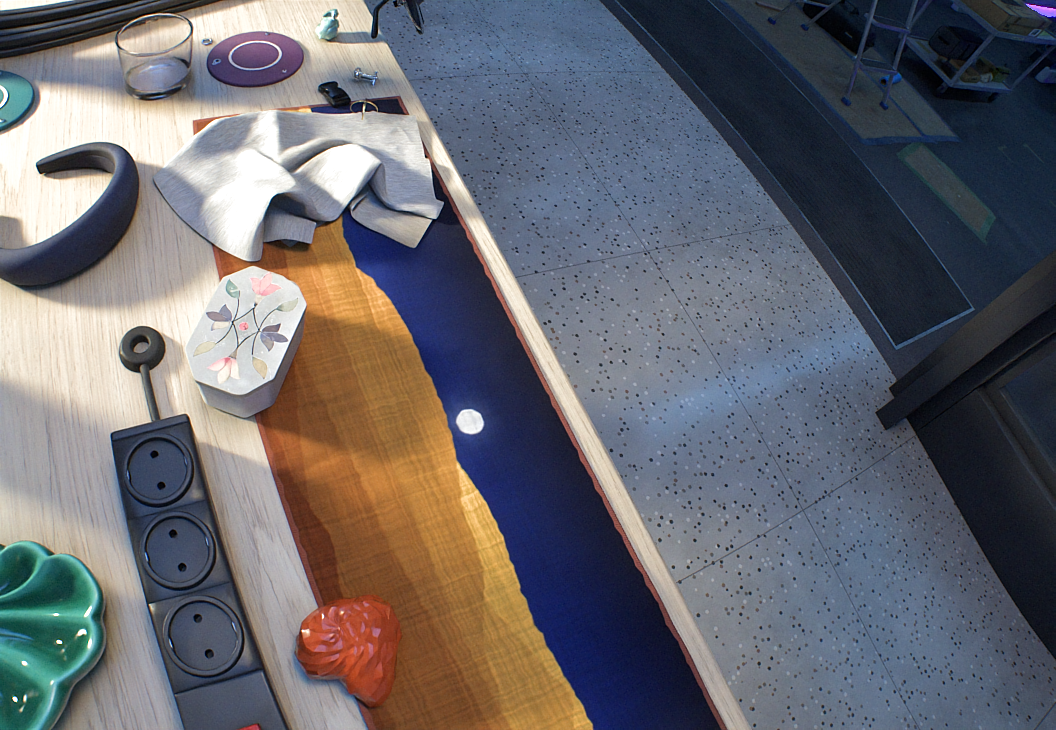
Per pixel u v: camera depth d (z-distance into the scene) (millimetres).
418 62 2276
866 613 1530
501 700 372
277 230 507
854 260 2354
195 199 516
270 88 618
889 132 3173
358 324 495
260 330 425
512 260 1861
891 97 3501
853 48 3696
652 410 1710
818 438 1815
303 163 566
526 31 2596
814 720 1330
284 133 564
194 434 390
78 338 420
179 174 522
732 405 1792
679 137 2445
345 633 341
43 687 277
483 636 392
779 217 2349
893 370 2081
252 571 376
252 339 420
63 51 577
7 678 289
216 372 400
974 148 3575
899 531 1709
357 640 340
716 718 396
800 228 2354
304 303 446
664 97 2586
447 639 385
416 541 417
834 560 1599
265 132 564
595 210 2070
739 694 1333
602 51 2666
